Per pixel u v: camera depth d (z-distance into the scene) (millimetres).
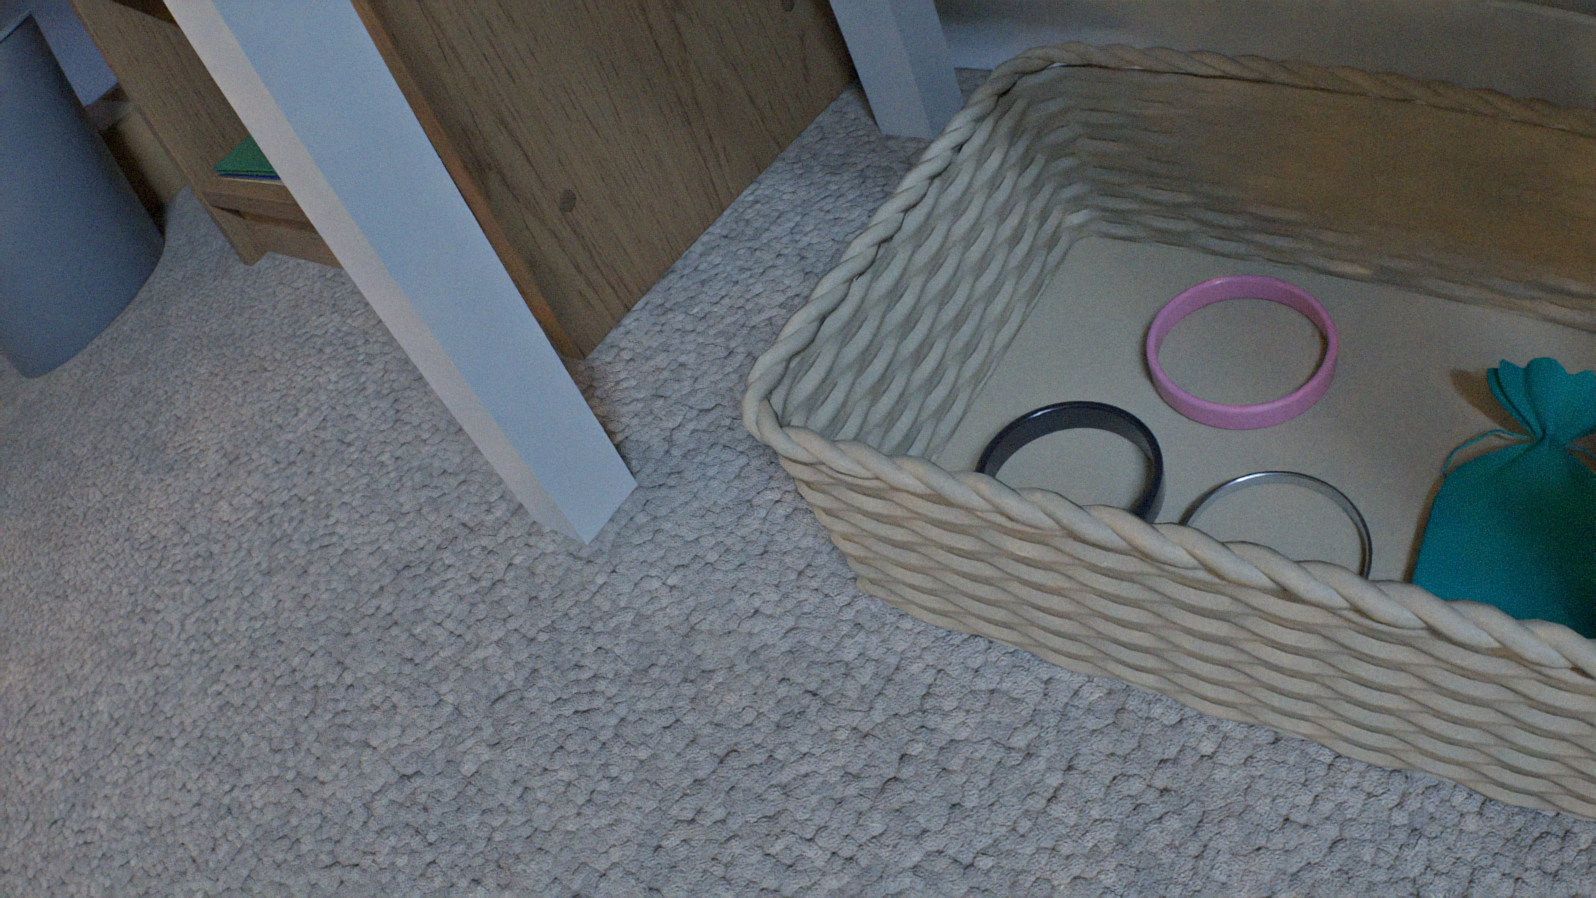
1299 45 522
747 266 610
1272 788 326
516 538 525
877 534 369
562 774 424
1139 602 316
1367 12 480
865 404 419
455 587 517
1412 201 403
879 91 632
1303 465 395
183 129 786
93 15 692
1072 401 437
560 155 554
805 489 379
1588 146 332
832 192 633
